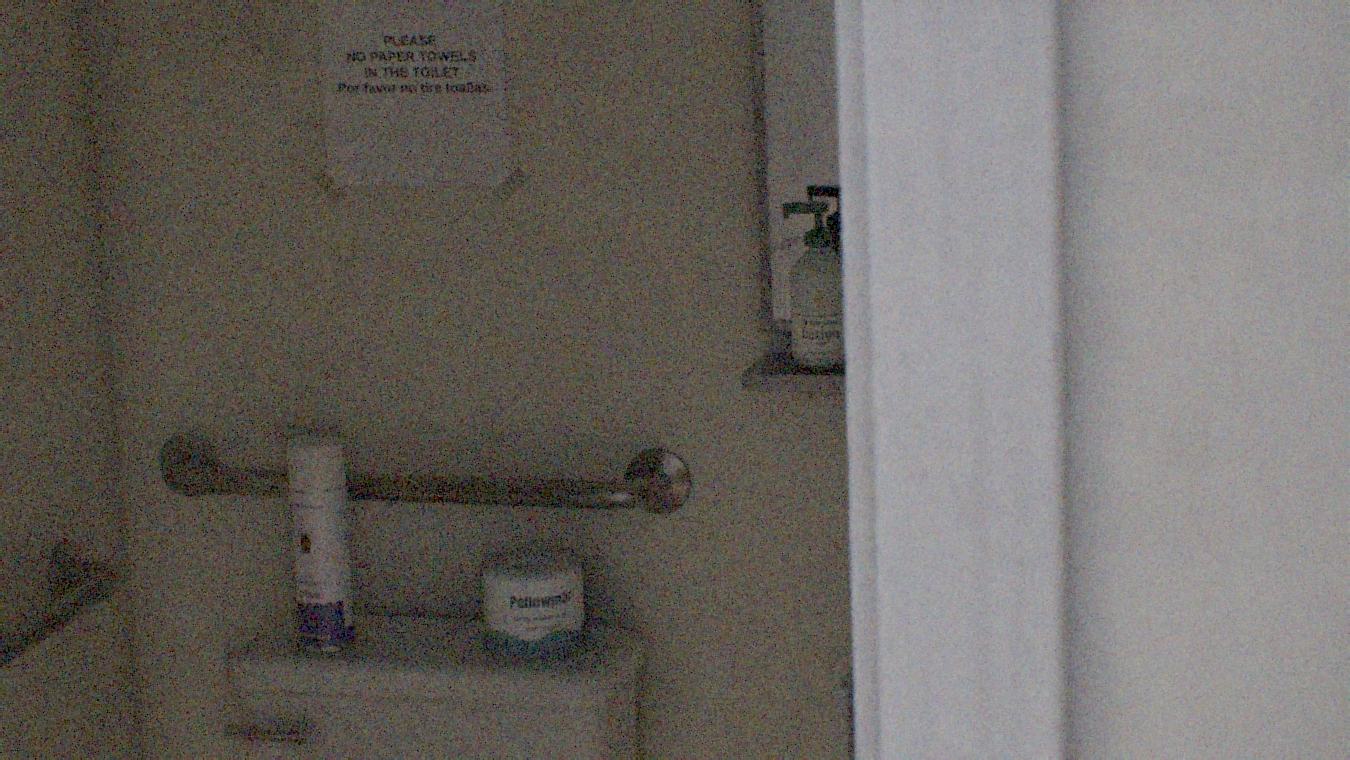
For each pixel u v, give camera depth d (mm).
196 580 3700
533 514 3554
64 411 3546
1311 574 1120
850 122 1132
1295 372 1106
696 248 3426
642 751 3581
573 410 3511
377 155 3511
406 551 3611
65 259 3540
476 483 3478
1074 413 1132
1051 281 1107
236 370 3623
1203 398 1117
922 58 1102
